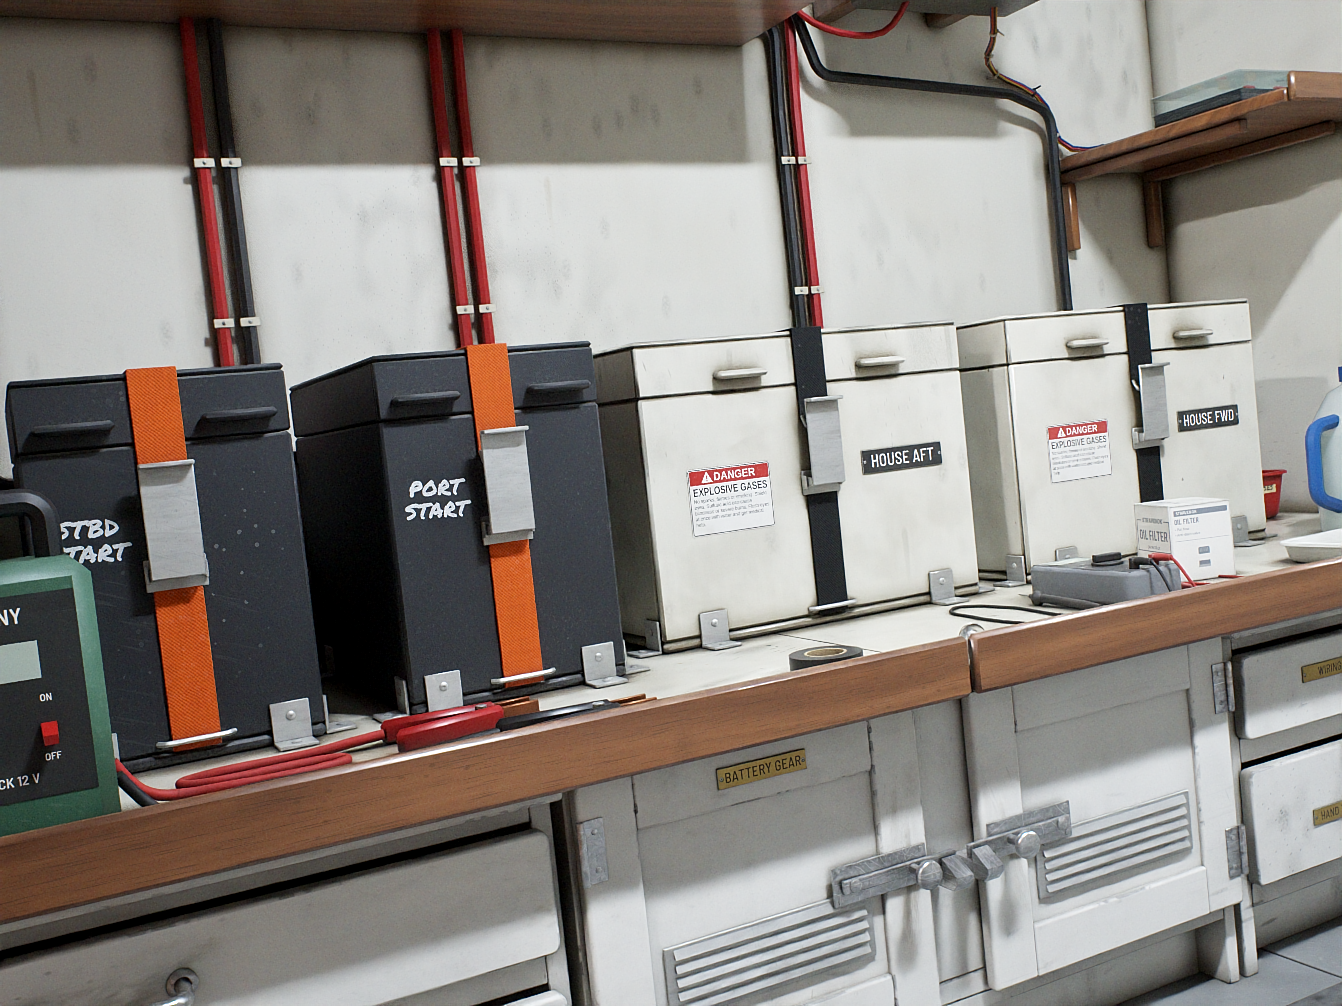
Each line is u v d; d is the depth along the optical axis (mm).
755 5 1645
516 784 942
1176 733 1312
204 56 1504
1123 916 1272
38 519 878
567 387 1214
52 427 1020
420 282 1618
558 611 1226
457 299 1622
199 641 1080
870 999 1139
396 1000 969
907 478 1490
